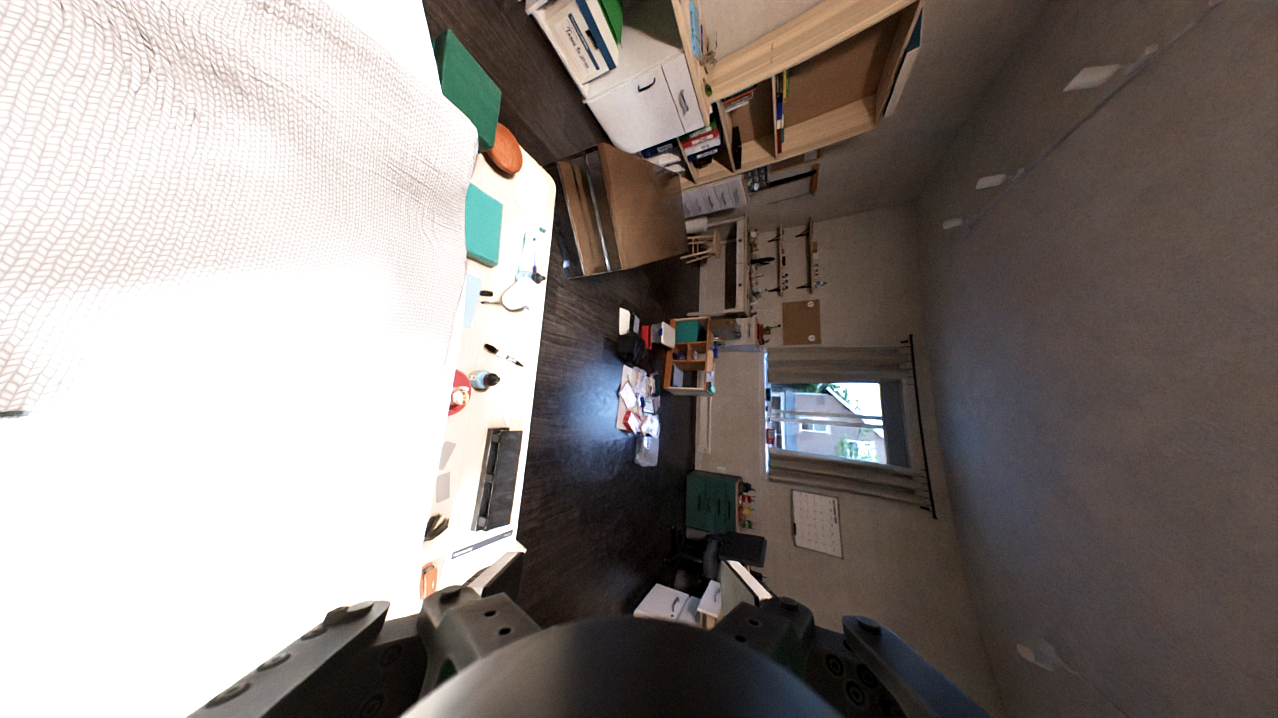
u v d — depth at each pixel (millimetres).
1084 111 1796
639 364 2772
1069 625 2054
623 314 2527
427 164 288
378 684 82
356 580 291
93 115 203
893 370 3314
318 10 247
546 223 1136
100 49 208
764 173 3044
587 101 2110
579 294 2021
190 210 218
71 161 198
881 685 84
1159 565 1578
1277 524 1286
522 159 979
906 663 79
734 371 4168
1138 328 1533
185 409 218
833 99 2524
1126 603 1734
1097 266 1680
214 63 223
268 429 248
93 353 201
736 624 74
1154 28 1625
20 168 191
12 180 189
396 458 313
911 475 3177
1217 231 1350
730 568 126
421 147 284
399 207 292
